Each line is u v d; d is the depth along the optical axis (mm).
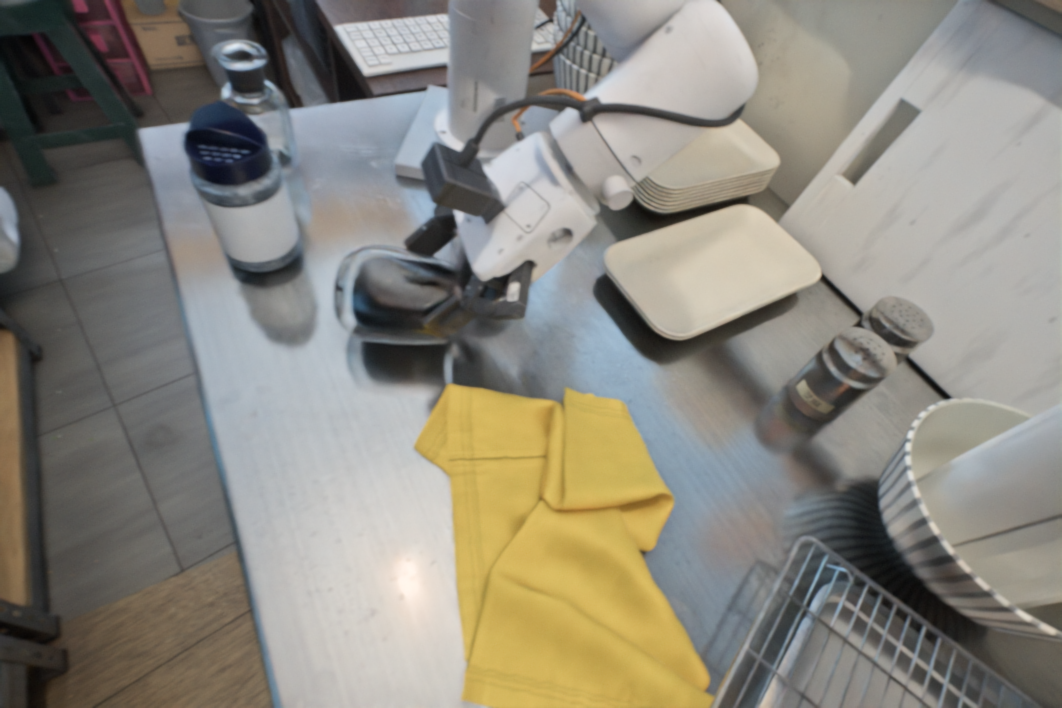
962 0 515
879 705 366
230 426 454
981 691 381
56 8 1420
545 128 738
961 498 396
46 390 1284
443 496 445
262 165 472
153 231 1606
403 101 760
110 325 1406
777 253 665
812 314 627
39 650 933
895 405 565
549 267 437
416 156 665
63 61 1799
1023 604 403
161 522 1152
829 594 407
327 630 379
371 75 781
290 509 422
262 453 445
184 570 1106
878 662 415
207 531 1154
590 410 499
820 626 424
